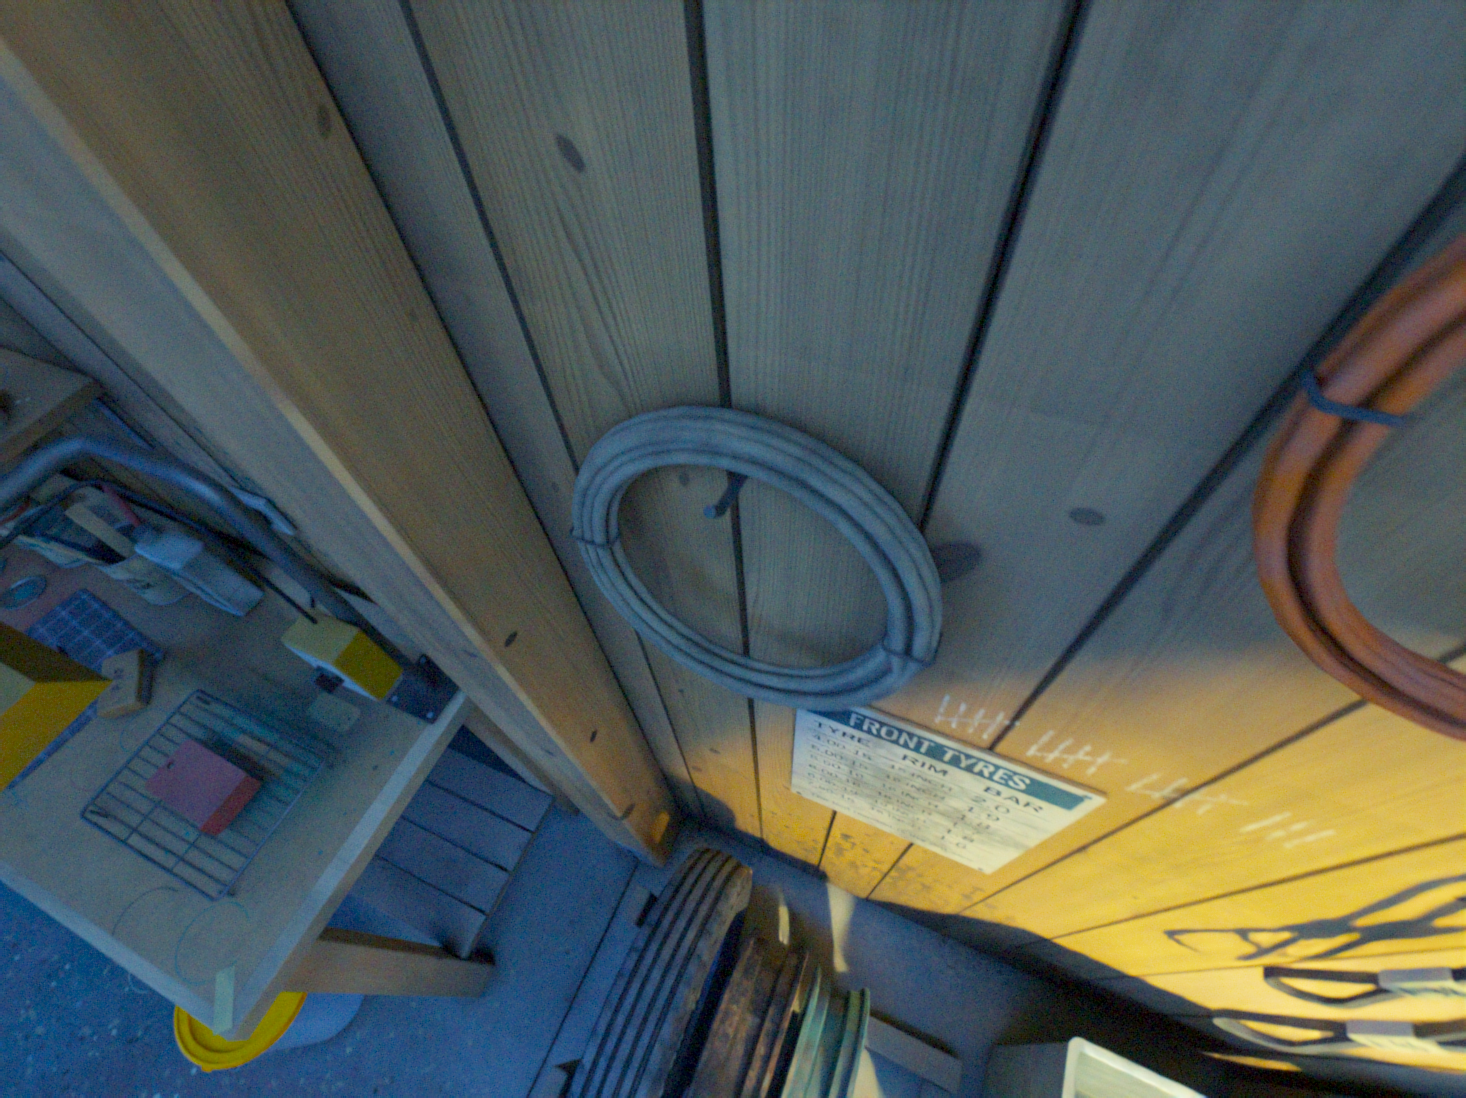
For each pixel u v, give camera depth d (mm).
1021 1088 1185
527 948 1631
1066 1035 1467
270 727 1036
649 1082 948
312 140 361
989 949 1499
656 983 1008
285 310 376
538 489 643
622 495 585
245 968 880
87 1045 1574
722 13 262
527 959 1618
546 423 547
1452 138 207
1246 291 263
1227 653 429
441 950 1424
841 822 1155
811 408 410
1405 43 196
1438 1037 558
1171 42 216
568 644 828
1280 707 449
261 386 382
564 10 285
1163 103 229
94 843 988
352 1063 1521
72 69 267
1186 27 212
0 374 934
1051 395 335
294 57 341
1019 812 767
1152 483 351
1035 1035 1470
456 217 407
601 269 390
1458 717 301
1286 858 611
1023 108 246
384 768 1025
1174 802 617
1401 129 210
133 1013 1606
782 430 417
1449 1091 947
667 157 318
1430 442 279
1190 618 418
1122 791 638
